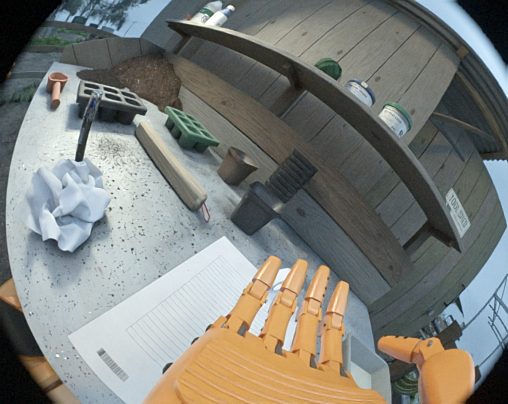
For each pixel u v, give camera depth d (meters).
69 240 0.101
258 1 0.531
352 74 0.516
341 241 0.551
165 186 0.306
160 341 0.120
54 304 0.058
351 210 0.523
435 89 0.369
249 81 0.669
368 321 0.456
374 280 0.525
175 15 0.719
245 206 0.358
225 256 0.286
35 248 0.066
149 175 0.290
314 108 0.606
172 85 0.623
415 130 0.469
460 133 0.476
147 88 0.545
